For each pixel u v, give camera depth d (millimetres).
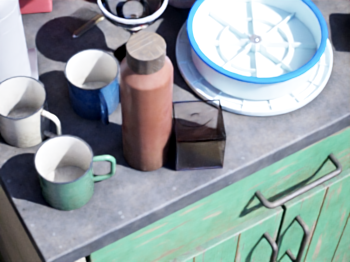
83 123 1325
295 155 1380
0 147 1293
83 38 1439
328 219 1693
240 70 1371
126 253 1312
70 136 1209
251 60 1386
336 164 1440
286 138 1315
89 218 1218
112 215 1222
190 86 1369
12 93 1300
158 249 1364
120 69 1128
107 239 1217
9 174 1262
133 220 1219
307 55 1396
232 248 1531
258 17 1448
